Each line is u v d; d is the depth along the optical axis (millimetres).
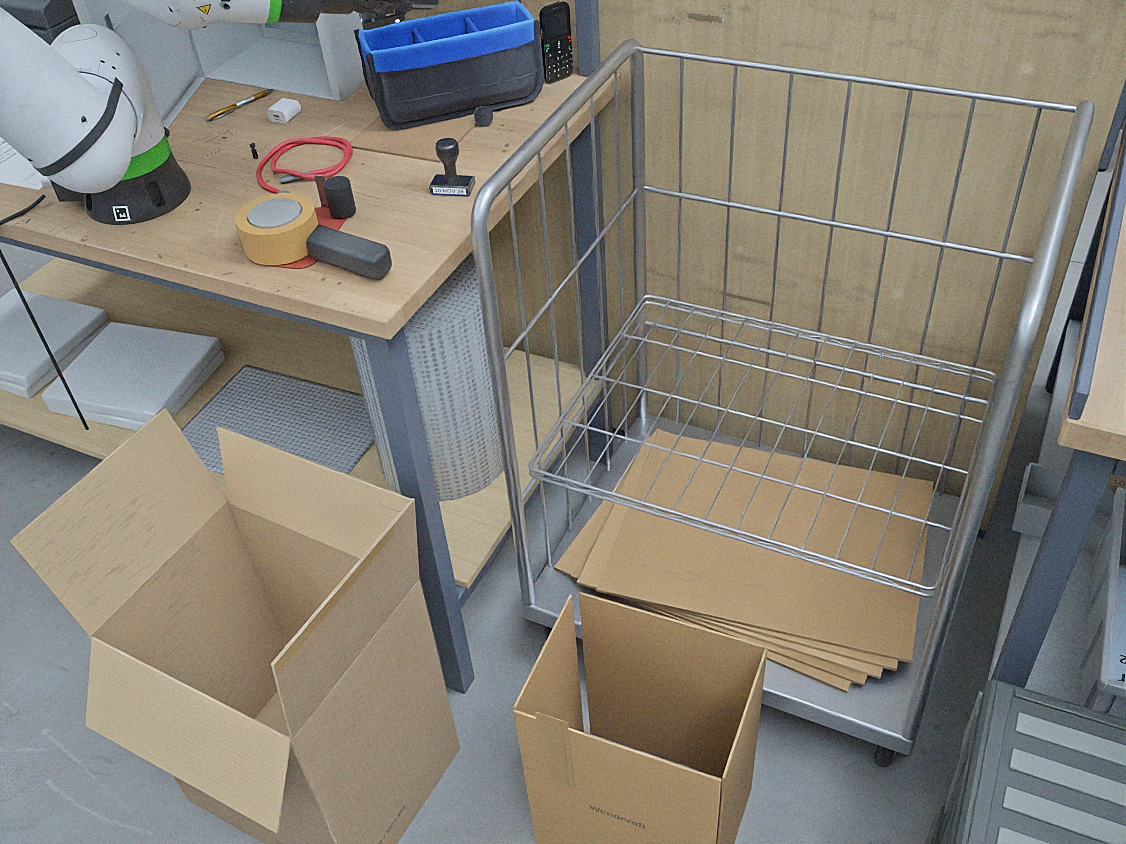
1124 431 1135
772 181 1872
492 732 1938
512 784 1861
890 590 1858
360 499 1574
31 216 1612
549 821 1699
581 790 1585
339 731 1513
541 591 1957
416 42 1721
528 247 2222
